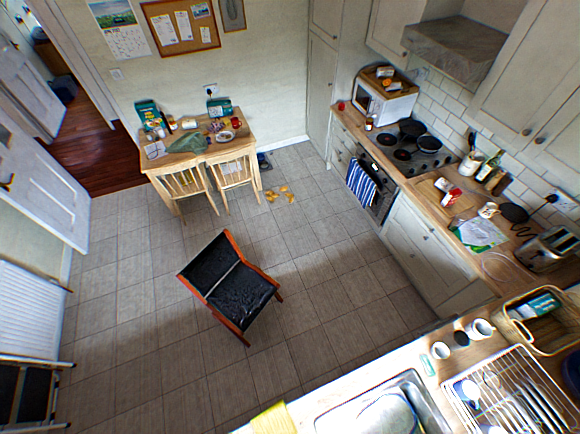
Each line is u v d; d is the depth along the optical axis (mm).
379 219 2398
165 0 2049
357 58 2352
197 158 2441
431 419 1144
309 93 3039
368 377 1213
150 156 2442
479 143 1915
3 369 1557
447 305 1943
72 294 2418
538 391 1023
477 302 1659
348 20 2072
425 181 1932
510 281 1476
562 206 1527
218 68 2581
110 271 2551
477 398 1062
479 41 1486
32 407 1633
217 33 2345
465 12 1724
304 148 3612
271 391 1934
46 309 2043
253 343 2133
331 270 2506
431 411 1131
